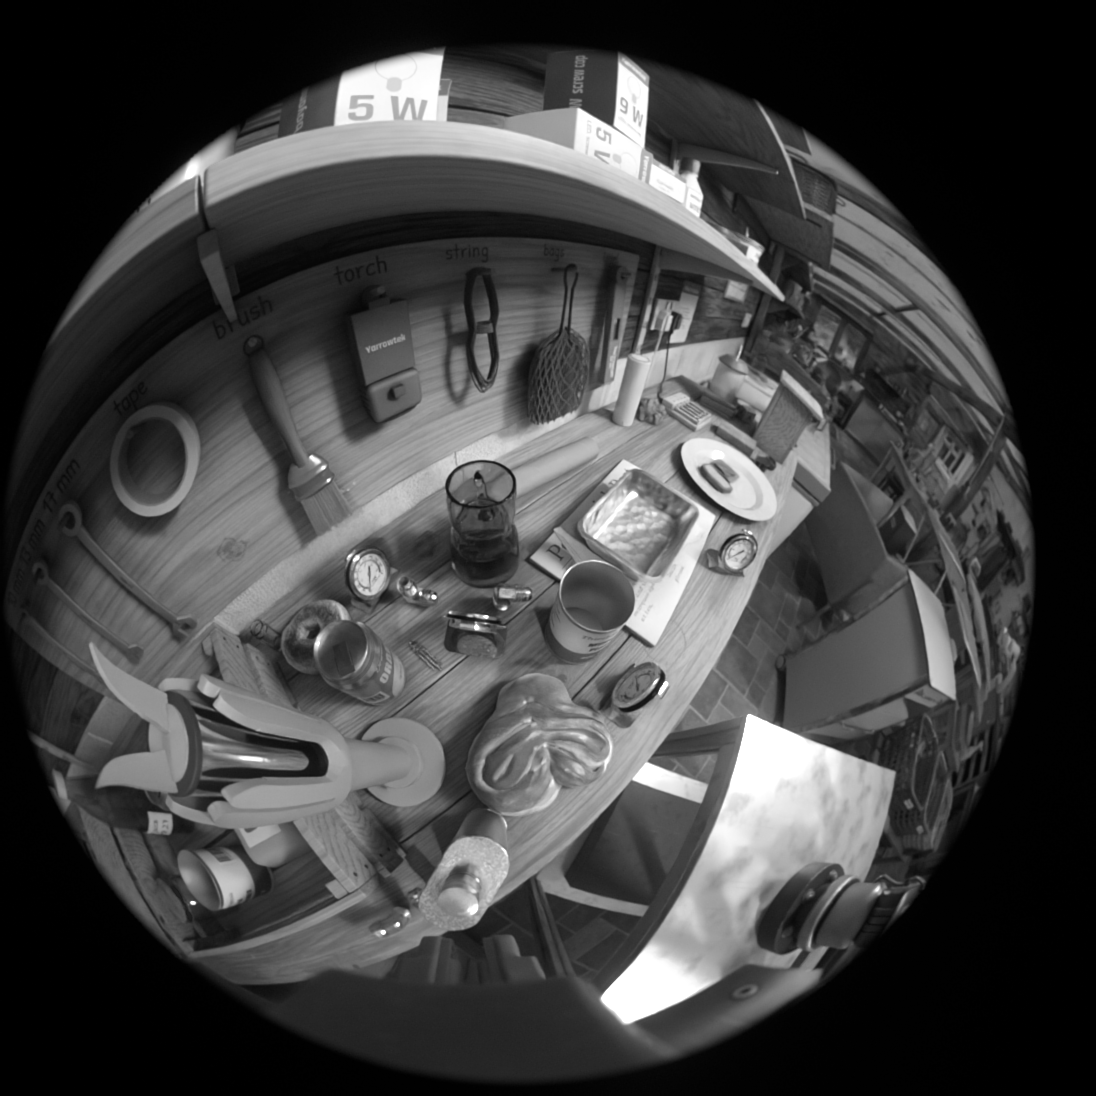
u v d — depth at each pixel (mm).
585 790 283
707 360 1036
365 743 195
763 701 1128
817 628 1328
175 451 168
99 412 68
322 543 418
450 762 295
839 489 1075
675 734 513
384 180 54
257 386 190
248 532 293
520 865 234
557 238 301
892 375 1927
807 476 731
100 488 101
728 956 113
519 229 263
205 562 259
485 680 348
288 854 165
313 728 116
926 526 2362
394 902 193
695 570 441
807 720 836
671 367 849
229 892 92
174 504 168
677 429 655
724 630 389
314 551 415
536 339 420
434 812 263
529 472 472
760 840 228
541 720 284
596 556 428
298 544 366
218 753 58
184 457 180
